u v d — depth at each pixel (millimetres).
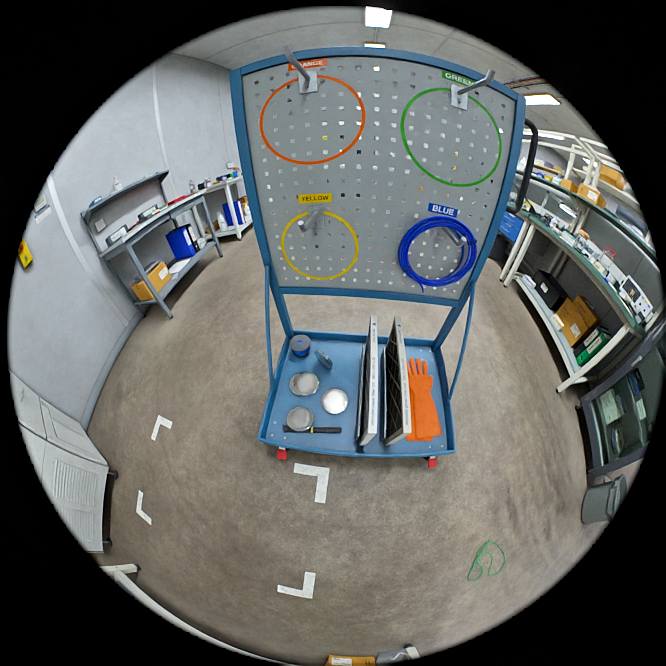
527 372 854
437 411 669
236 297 1322
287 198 412
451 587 230
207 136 1274
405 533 465
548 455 508
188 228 1306
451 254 478
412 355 836
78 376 547
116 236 690
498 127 156
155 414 745
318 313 1185
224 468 633
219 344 1054
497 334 1054
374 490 599
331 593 293
